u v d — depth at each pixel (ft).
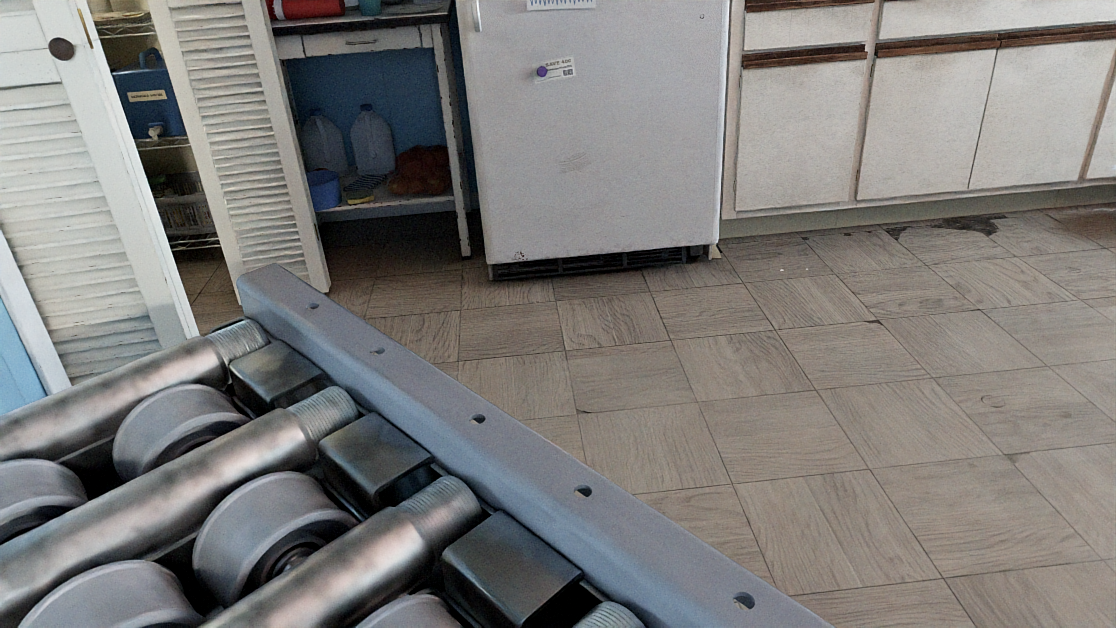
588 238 7.936
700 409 6.192
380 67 9.483
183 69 7.057
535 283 8.361
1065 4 7.796
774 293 7.821
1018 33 7.941
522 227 7.813
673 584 1.448
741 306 7.629
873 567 4.686
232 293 8.617
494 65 7.011
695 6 6.912
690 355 6.901
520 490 1.695
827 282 7.958
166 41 6.921
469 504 1.782
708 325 7.345
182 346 2.310
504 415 1.887
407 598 1.547
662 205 7.828
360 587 1.588
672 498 5.317
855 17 7.678
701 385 6.481
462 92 9.717
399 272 8.827
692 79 7.230
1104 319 6.996
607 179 7.641
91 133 4.084
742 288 7.960
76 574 1.672
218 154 7.496
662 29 6.985
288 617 1.503
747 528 5.029
